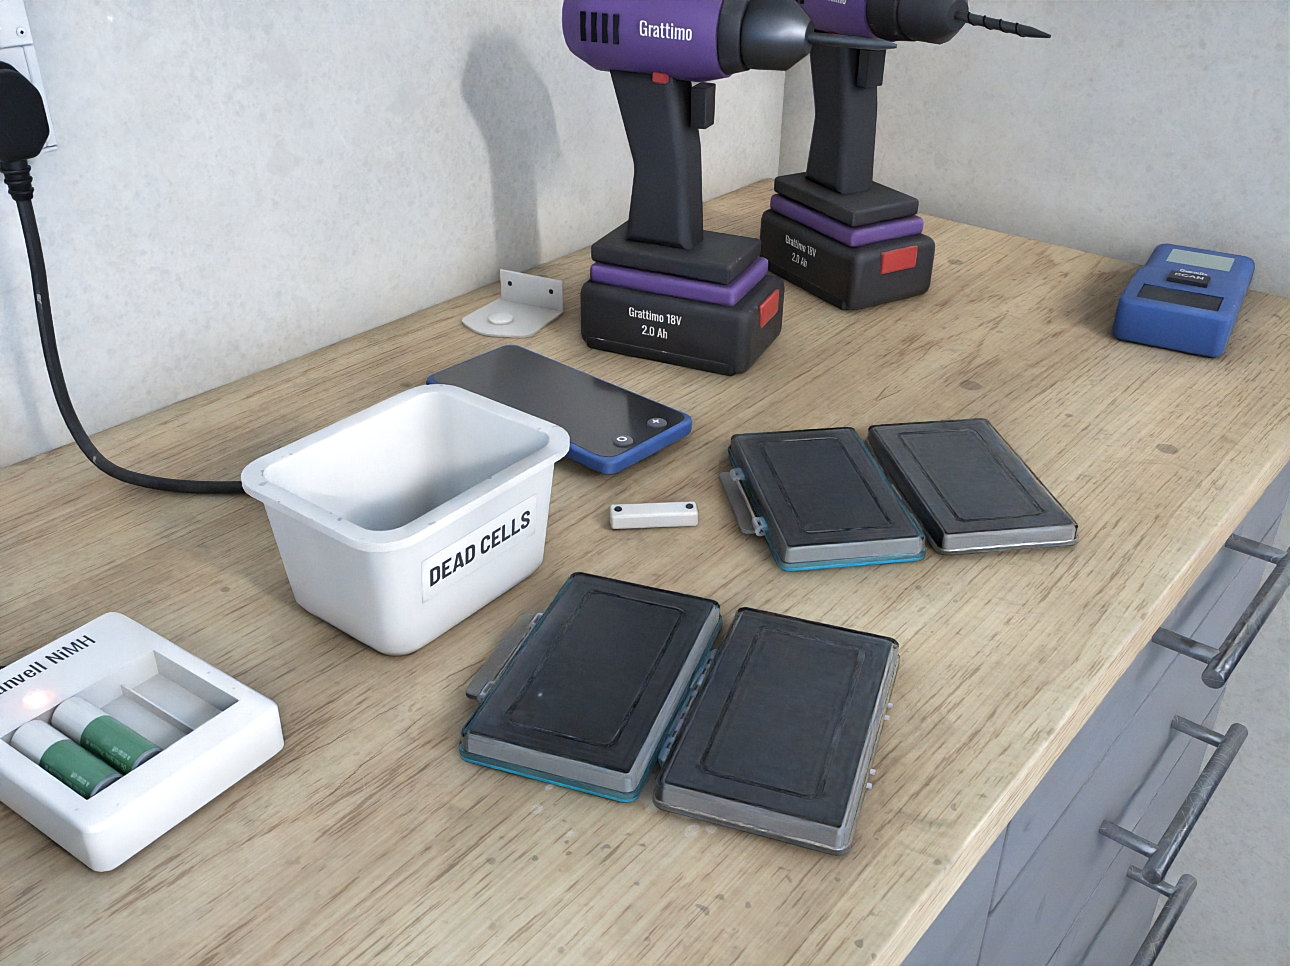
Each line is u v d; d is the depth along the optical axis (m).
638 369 0.778
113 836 0.415
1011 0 0.961
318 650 0.529
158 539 0.602
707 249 0.772
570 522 0.621
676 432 0.675
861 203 0.856
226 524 0.614
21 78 0.550
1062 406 0.742
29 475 0.653
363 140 0.775
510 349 0.760
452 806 0.452
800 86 1.109
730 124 1.074
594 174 0.956
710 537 0.611
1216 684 0.661
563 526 0.617
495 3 0.822
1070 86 0.958
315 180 0.756
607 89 0.935
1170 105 0.917
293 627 0.543
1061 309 0.874
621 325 0.786
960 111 1.022
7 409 0.654
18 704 0.461
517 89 0.863
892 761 0.476
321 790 0.458
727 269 0.746
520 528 0.550
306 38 0.719
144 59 0.649
